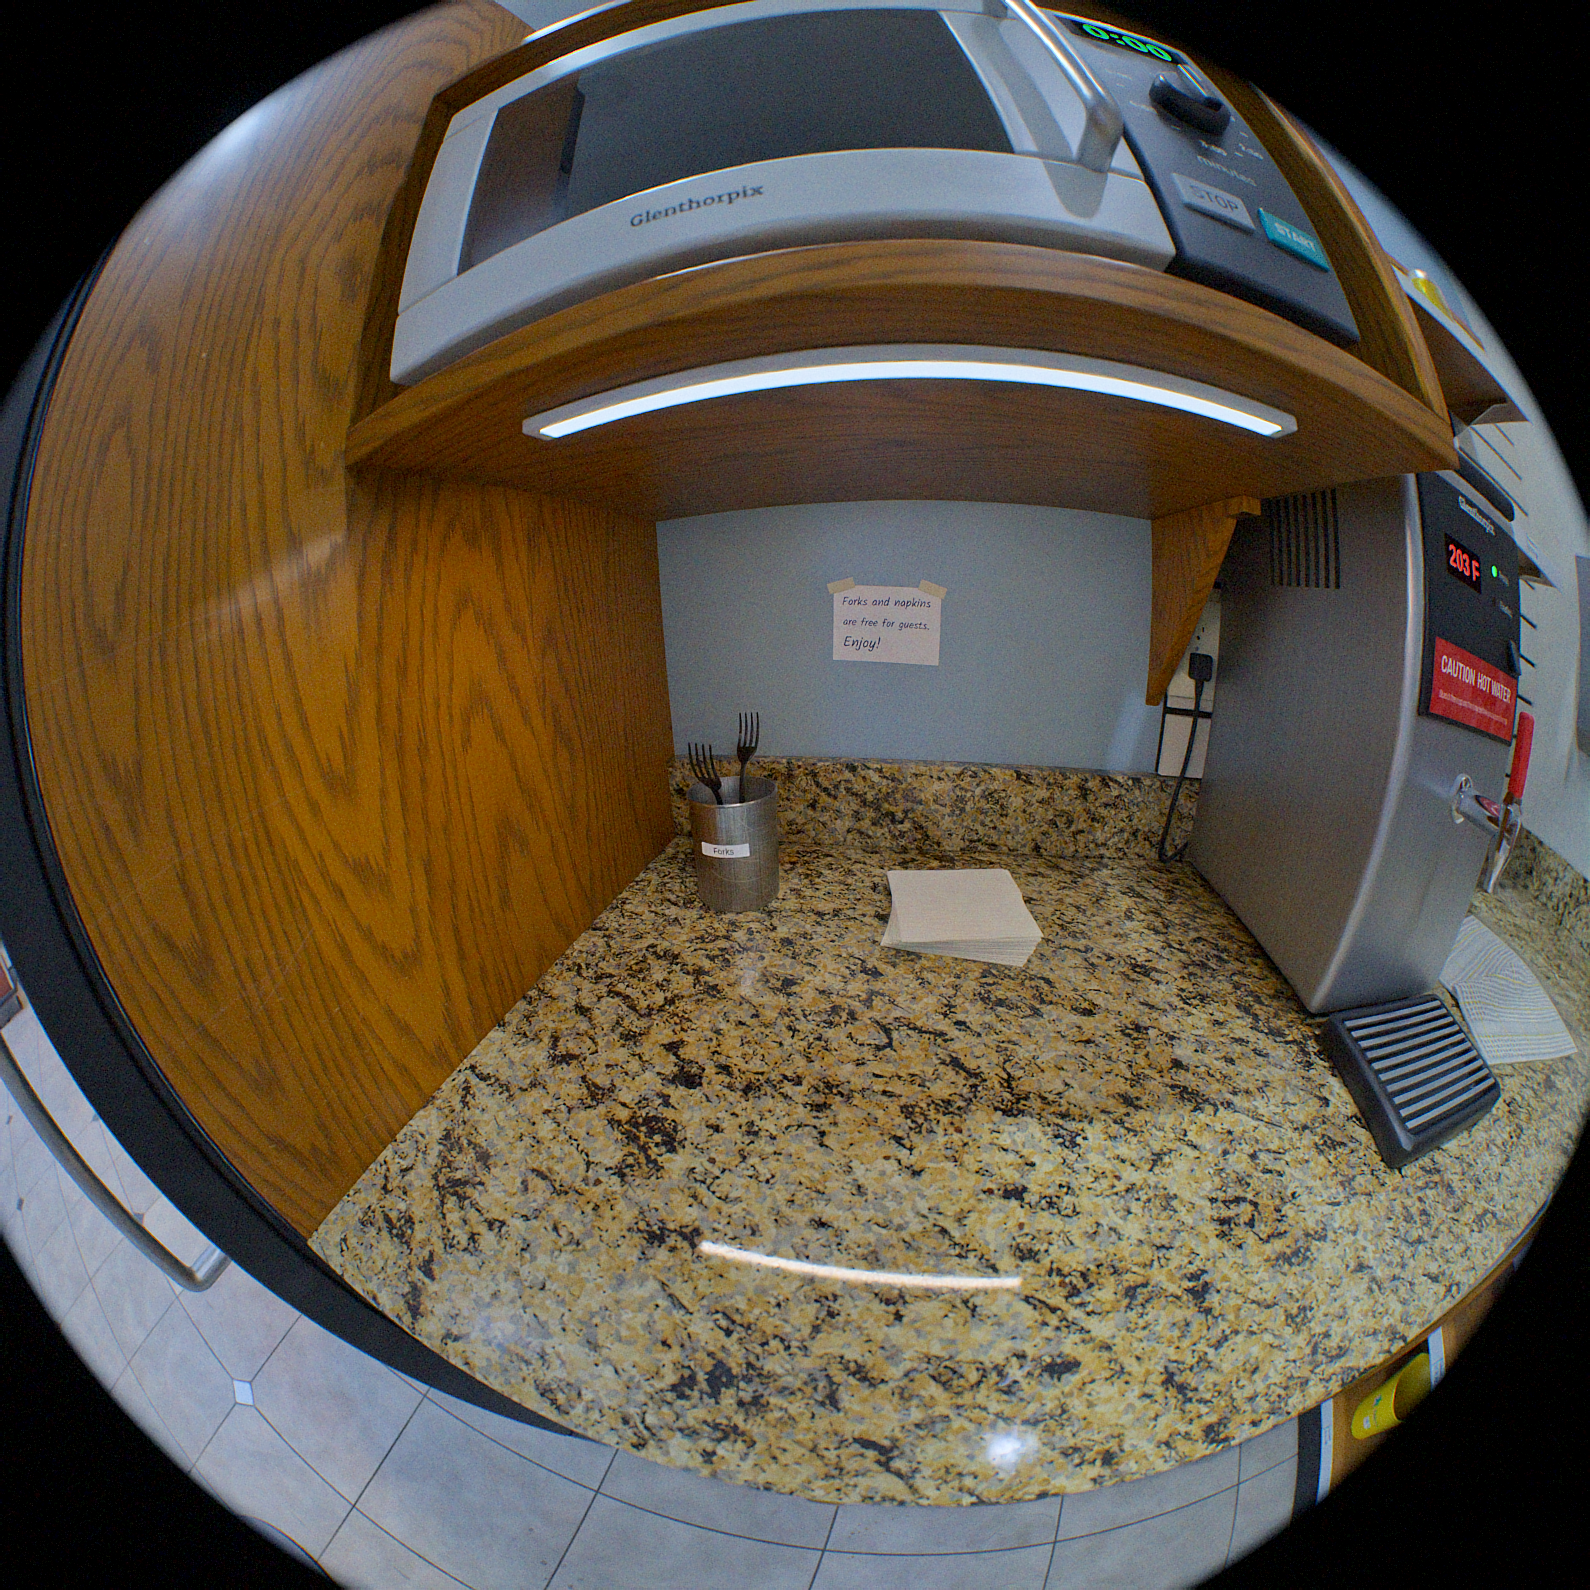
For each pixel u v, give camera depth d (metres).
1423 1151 0.098
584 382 0.187
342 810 0.239
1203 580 0.356
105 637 0.086
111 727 0.097
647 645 0.592
